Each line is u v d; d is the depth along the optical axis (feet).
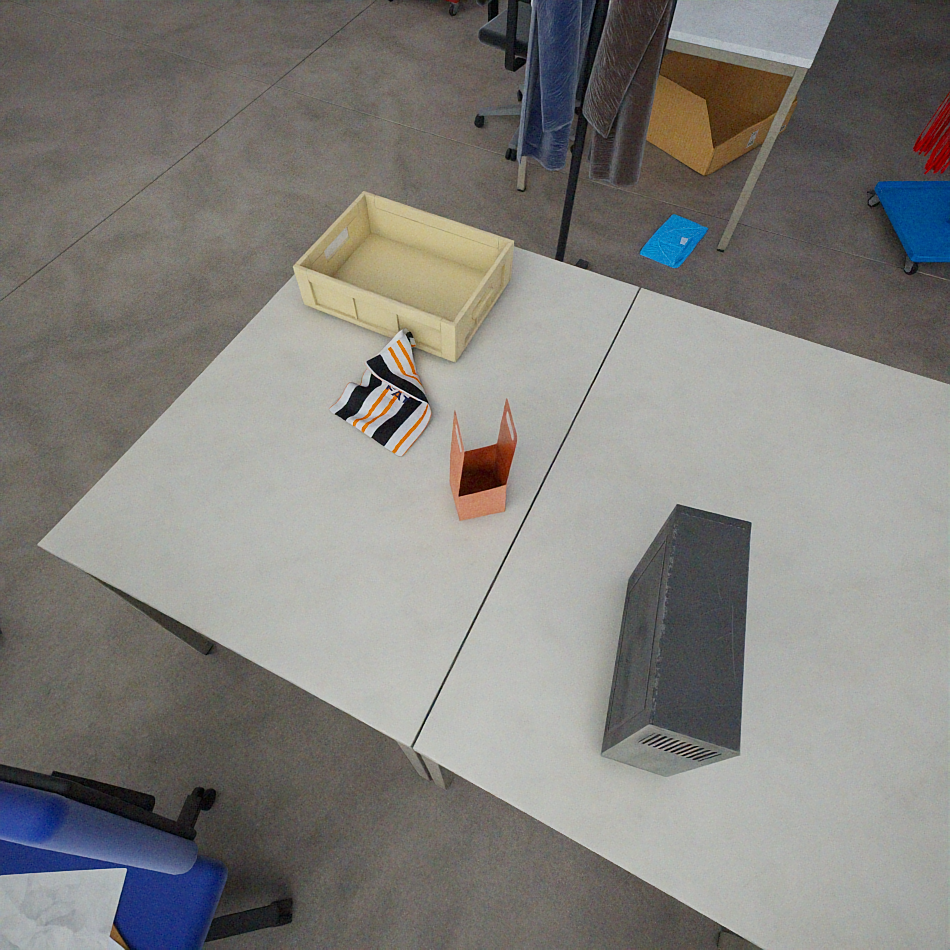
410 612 3.452
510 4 8.118
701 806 2.972
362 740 5.379
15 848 3.631
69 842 2.285
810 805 2.981
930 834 2.930
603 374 4.370
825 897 2.798
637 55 5.190
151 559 3.609
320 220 9.047
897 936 2.733
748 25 6.998
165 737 5.388
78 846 2.351
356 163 9.775
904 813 2.972
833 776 3.047
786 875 2.837
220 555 3.625
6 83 10.781
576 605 3.481
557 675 3.279
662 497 3.851
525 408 4.207
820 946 2.709
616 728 2.820
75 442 6.979
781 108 7.078
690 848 2.883
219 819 5.071
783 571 3.600
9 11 12.061
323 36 11.820
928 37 11.824
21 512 6.517
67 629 5.876
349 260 4.903
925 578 3.587
